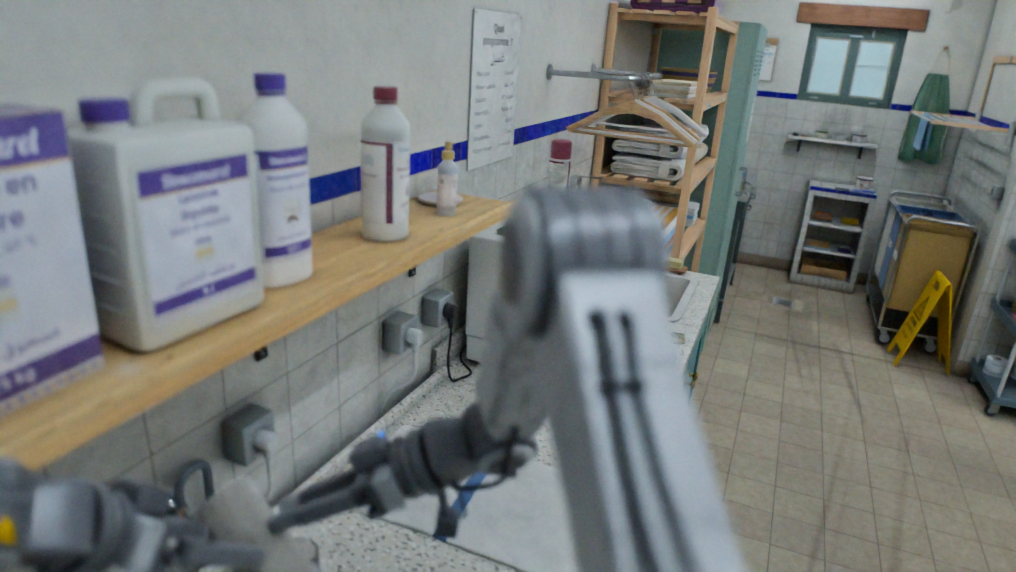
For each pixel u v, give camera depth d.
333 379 1.336
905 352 4.194
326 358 1.299
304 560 0.662
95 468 0.852
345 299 0.936
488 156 1.803
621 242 0.364
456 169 1.315
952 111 4.807
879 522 2.604
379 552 1.124
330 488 0.676
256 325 0.776
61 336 0.625
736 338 4.266
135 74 0.797
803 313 4.750
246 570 0.637
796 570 2.338
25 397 0.599
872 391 3.667
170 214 0.691
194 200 0.715
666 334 0.345
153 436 0.936
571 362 0.335
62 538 0.423
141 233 0.664
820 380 3.767
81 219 0.678
